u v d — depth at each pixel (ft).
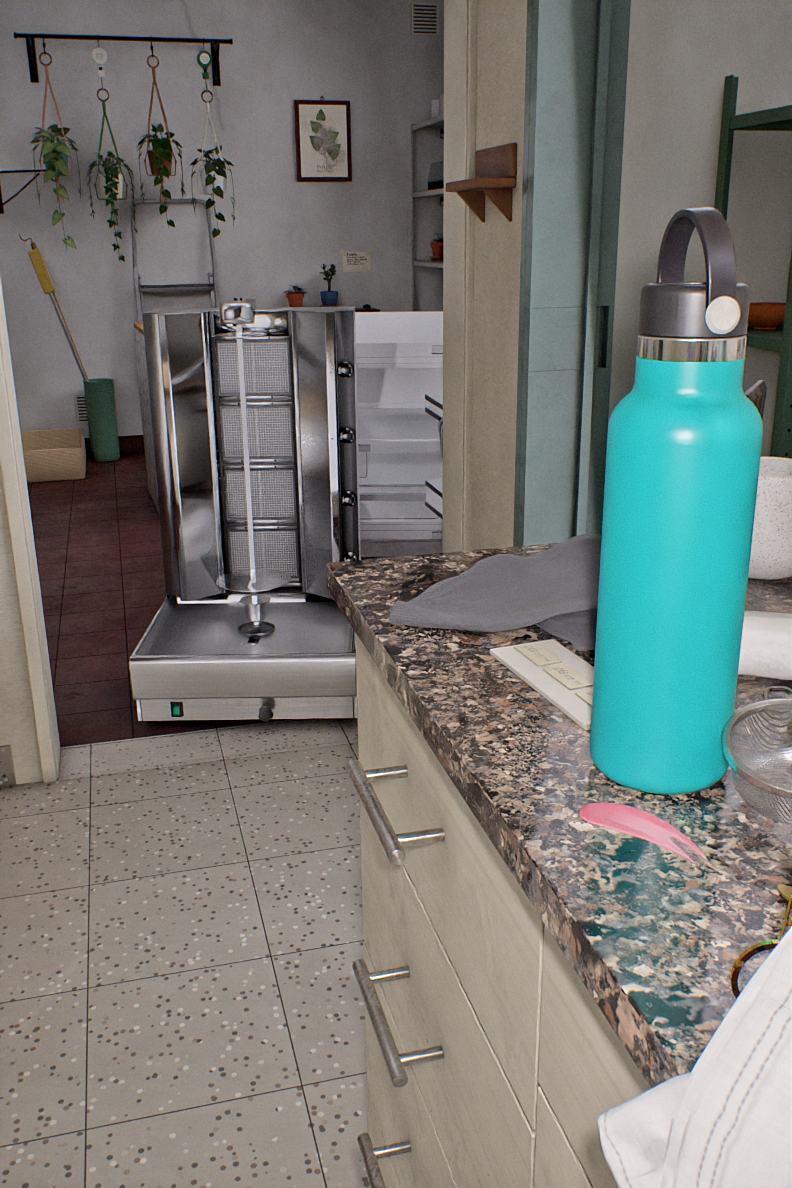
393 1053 2.612
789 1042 1.092
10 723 7.664
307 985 5.691
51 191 17.961
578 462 6.830
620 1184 1.187
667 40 7.316
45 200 17.981
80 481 17.437
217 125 18.286
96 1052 5.243
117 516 15.236
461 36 7.063
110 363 19.067
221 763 8.089
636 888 1.554
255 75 18.190
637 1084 1.530
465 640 2.503
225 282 19.127
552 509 6.910
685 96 7.469
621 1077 1.583
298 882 6.594
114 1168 4.590
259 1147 4.686
